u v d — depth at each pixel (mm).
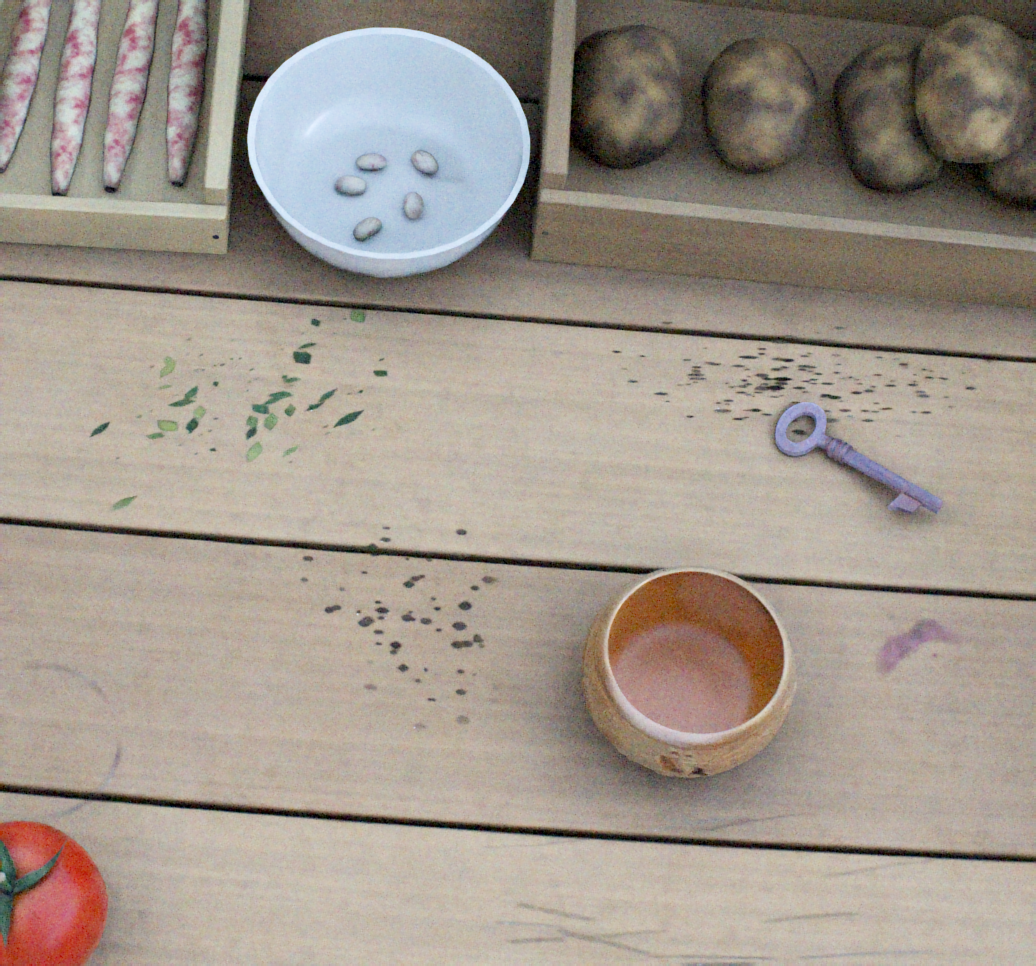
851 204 1177
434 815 1022
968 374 1143
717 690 1049
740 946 1001
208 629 1058
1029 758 1049
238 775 1026
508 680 1054
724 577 1023
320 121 1182
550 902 1006
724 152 1157
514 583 1077
